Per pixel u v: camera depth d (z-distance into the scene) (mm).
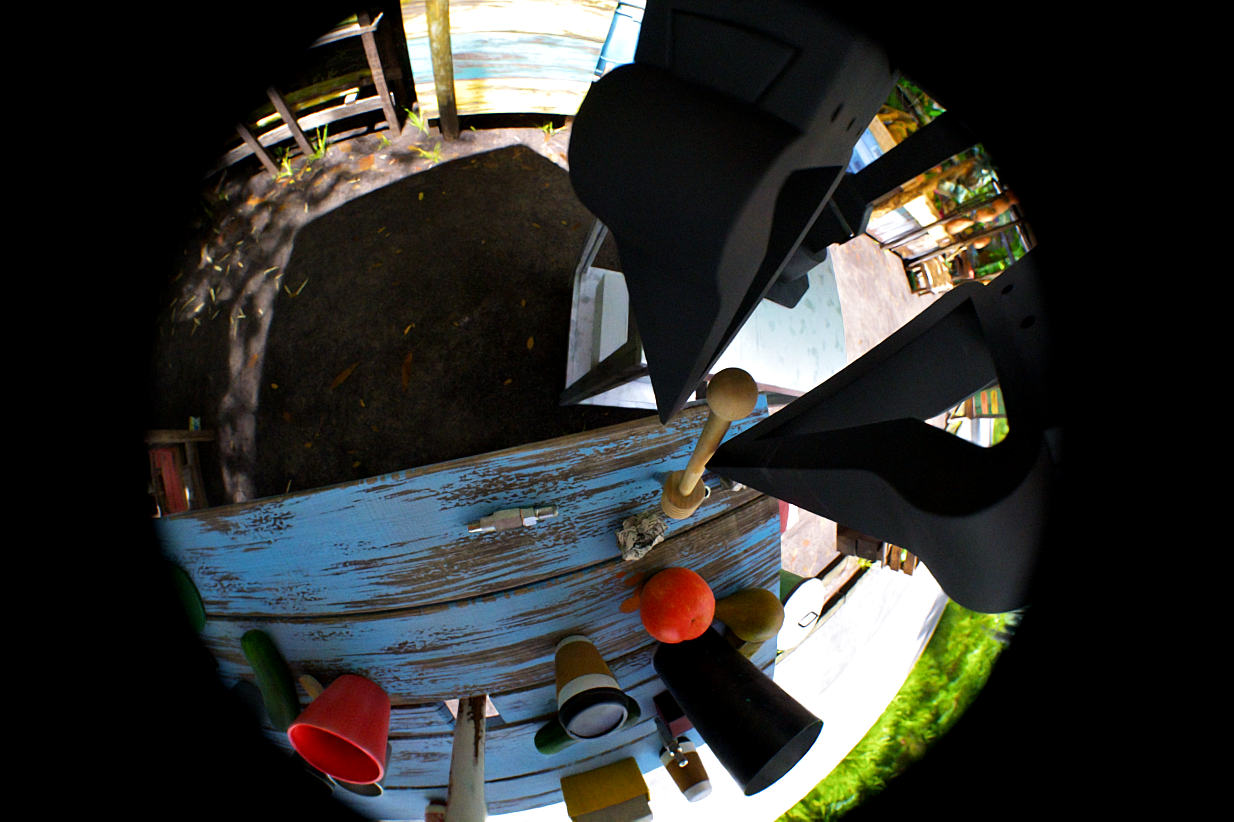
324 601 190
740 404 56
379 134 769
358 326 788
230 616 137
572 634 271
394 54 516
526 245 981
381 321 816
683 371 52
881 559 1159
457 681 227
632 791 218
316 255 719
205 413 529
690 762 254
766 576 358
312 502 198
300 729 98
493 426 929
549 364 994
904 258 2343
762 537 355
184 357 472
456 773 137
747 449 66
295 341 701
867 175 189
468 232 915
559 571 271
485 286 933
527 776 233
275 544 176
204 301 509
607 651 281
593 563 282
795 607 794
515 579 258
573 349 880
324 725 104
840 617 1464
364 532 214
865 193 206
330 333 751
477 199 925
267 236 623
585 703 169
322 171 693
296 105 415
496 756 225
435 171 868
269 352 659
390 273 825
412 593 224
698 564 321
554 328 1004
